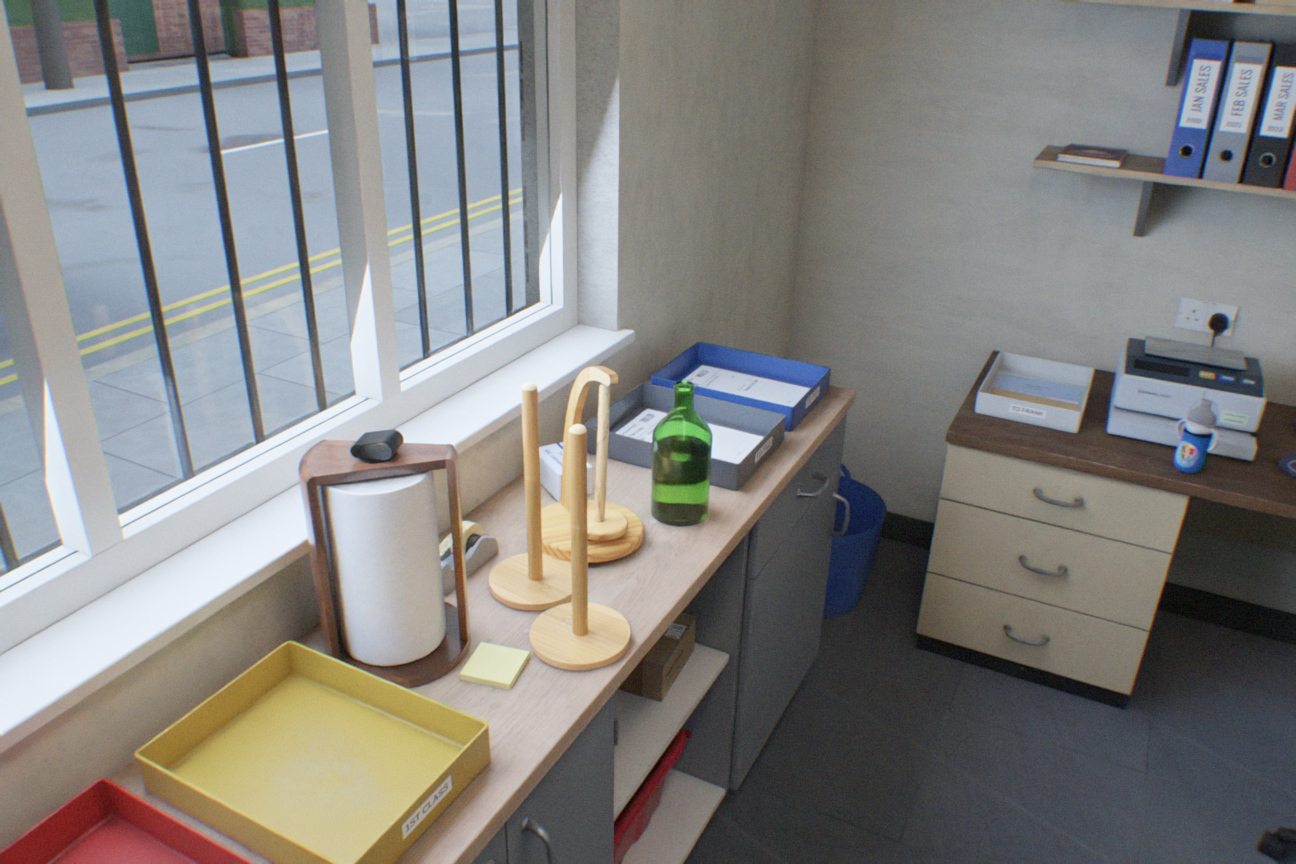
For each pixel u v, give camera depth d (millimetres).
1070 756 2499
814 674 2779
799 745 2527
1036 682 2753
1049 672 2722
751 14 2474
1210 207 2607
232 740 1278
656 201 2232
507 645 1477
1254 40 2418
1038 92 2699
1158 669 2812
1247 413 2381
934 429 3218
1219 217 2606
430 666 1405
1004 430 2509
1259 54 2204
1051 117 2708
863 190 3031
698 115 2328
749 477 1957
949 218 2943
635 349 2302
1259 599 2931
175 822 1088
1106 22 2558
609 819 1570
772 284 3057
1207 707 2666
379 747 1275
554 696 1377
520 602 1551
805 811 2329
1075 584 2517
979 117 2796
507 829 1256
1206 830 2278
